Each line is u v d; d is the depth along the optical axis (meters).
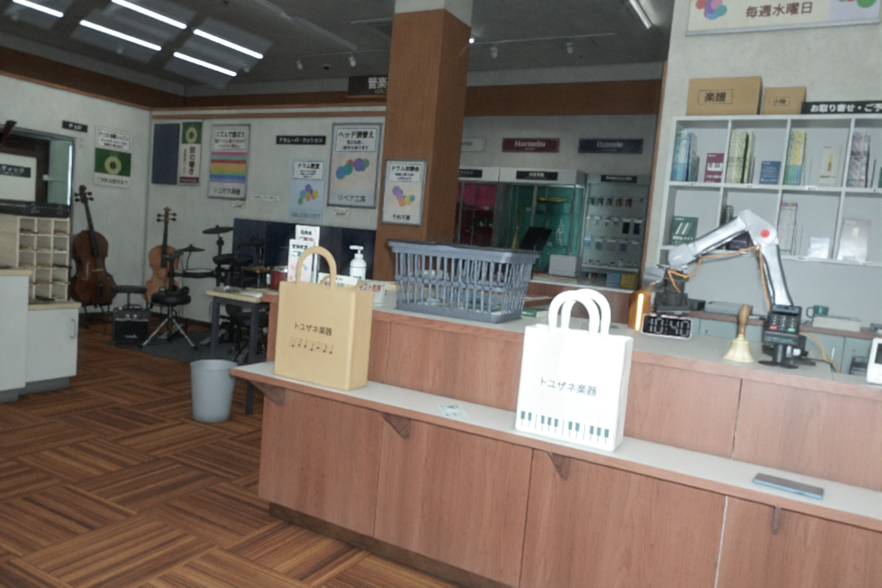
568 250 9.123
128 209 7.299
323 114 6.225
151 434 3.512
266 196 6.622
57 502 2.613
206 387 3.765
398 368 2.306
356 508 2.415
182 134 7.163
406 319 2.233
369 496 2.385
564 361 1.811
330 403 2.456
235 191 6.821
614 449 1.792
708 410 1.823
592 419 1.788
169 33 9.307
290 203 6.476
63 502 2.617
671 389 1.868
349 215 6.143
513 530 2.117
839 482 1.678
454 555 2.224
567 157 9.597
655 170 4.229
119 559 2.227
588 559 2.001
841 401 1.670
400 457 2.315
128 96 11.825
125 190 7.240
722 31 4.003
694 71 4.102
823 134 3.770
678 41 4.140
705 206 4.085
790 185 3.613
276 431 2.589
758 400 1.762
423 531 2.280
